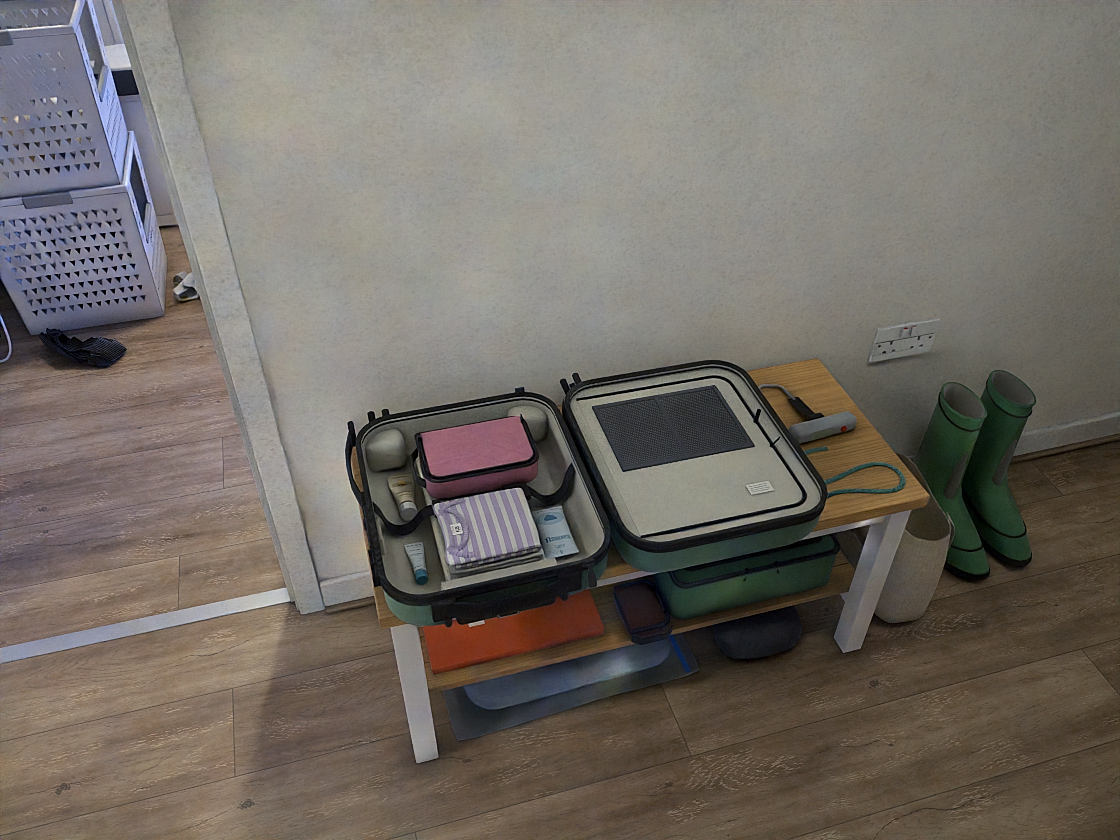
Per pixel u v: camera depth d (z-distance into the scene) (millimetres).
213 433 2400
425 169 1425
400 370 1654
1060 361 2172
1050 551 2122
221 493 2239
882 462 1668
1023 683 1861
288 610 1981
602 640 1743
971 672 1879
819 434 1695
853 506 1588
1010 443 2022
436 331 1622
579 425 1611
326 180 1392
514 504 1471
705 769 1718
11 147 2370
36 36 2221
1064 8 1563
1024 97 1657
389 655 1898
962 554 2036
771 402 1794
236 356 1525
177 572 2056
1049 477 2303
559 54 1370
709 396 1674
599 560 1384
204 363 2620
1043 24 1572
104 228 2563
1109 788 1696
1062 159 1776
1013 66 1609
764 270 1743
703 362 1731
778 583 1786
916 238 1800
